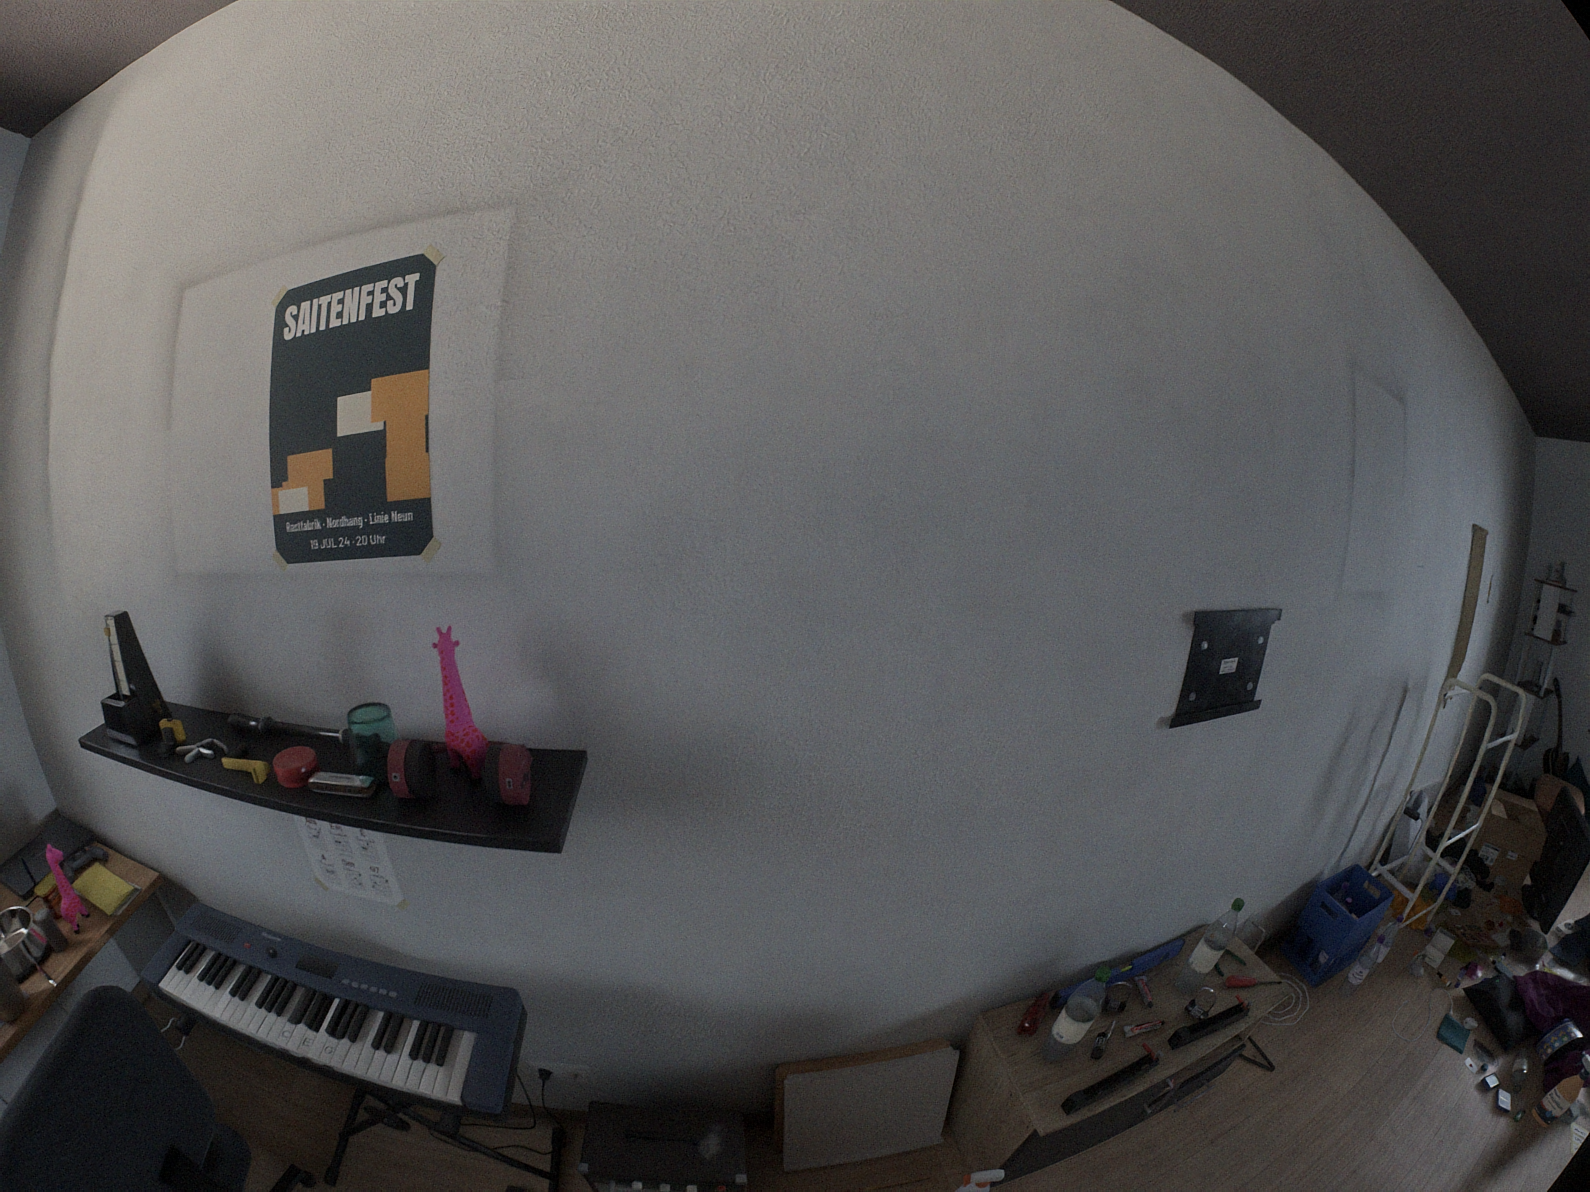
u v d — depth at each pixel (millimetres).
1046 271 716
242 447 602
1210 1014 831
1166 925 1116
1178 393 787
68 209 338
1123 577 840
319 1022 542
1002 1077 863
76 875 492
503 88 547
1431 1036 535
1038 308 727
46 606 534
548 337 654
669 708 781
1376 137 523
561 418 680
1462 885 1029
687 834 829
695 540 737
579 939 854
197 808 699
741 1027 957
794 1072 982
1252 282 762
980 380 740
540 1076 910
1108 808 952
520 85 551
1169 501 825
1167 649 889
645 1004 911
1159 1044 801
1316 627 974
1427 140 397
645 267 651
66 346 438
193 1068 594
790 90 610
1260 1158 552
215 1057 681
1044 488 787
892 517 765
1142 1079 722
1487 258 566
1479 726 1731
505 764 596
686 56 576
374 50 473
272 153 486
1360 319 824
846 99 622
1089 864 982
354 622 691
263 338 572
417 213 579
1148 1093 745
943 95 632
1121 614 855
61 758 598
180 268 494
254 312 557
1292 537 898
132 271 458
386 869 779
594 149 599
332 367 608
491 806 611
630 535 724
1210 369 786
